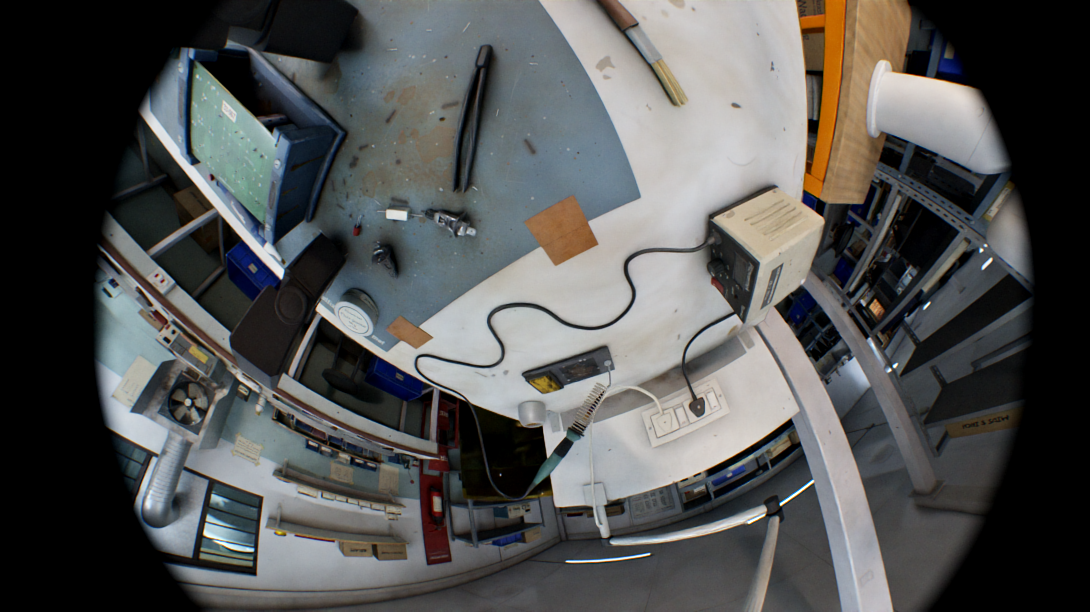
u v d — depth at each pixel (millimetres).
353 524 549
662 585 650
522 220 175
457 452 2087
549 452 501
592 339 324
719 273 208
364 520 658
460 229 154
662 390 469
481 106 97
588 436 486
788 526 491
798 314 1848
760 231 142
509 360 329
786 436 1567
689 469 333
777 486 1251
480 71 75
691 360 472
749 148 127
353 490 760
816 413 247
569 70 85
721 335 416
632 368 427
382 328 229
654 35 57
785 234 124
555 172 148
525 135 122
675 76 85
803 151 108
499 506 1717
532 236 188
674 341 381
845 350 1625
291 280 73
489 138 118
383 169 106
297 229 95
